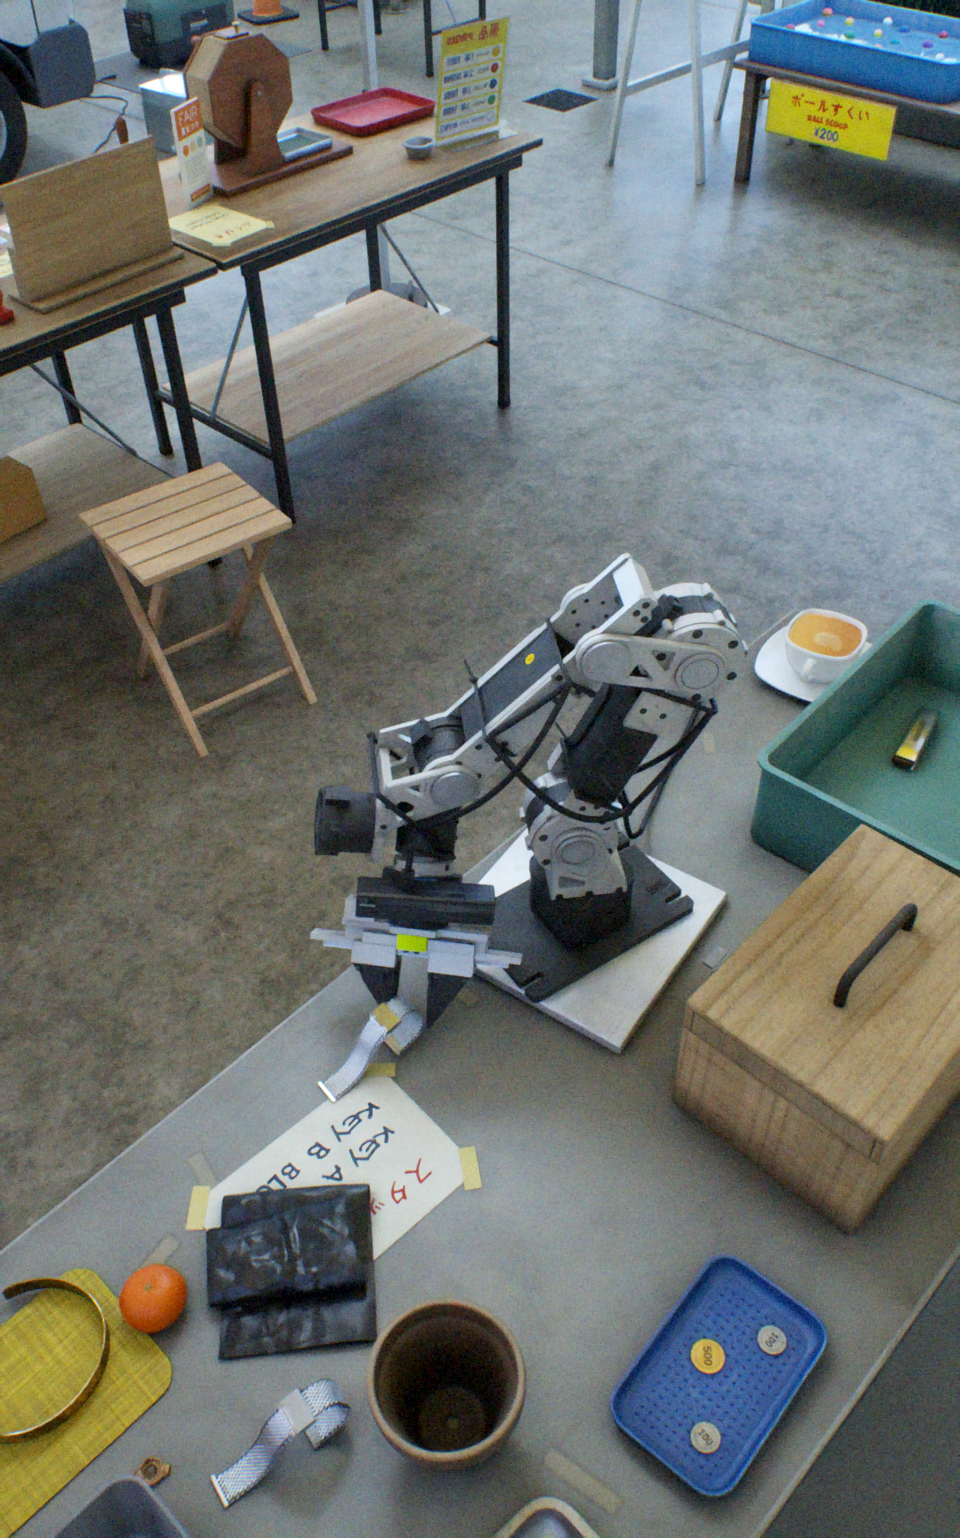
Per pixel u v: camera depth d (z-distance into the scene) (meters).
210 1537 0.923
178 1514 0.934
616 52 5.623
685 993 1.261
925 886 1.152
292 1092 1.190
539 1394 0.992
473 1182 1.120
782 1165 1.096
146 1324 1.013
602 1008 1.232
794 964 1.092
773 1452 0.957
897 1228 1.083
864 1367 1.000
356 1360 1.014
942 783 1.460
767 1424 0.964
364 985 1.277
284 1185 1.123
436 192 2.975
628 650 1.027
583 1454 0.960
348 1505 0.937
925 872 1.165
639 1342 1.019
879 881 1.158
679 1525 0.922
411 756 1.173
